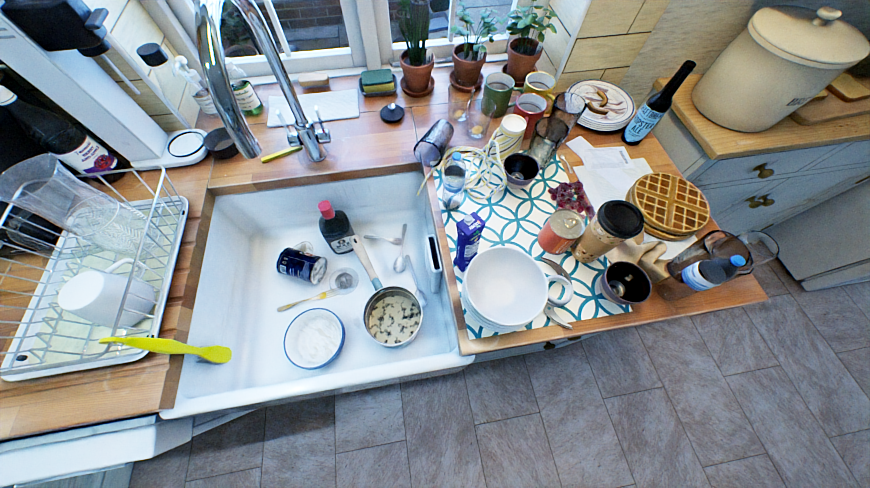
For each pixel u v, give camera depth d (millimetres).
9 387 567
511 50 906
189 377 644
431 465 1235
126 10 702
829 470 1234
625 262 621
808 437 1287
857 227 1339
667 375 1397
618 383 1380
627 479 1217
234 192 818
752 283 672
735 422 1311
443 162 811
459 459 1244
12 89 660
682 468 1235
